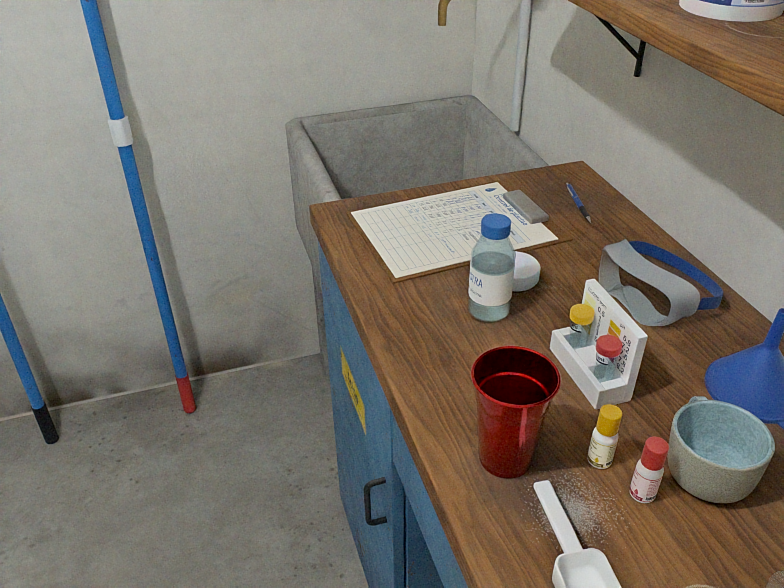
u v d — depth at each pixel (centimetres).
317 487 185.0
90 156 169.4
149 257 177.0
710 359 95.0
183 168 178.0
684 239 116.6
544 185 133.3
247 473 188.8
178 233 187.7
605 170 135.0
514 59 161.9
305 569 166.5
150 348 205.8
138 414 206.0
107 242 183.1
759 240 100.9
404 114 179.0
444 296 106.5
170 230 186.5
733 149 102.3
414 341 98.4
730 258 107.2
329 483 186.0
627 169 128.1
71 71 157.5
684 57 73.1
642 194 125.2
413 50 178.5
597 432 78.6
